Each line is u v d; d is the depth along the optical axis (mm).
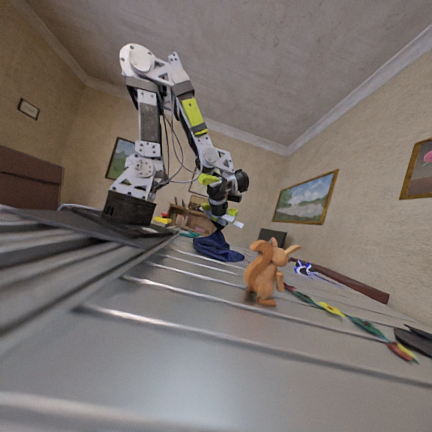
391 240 797
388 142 959
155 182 272
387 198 872
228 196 427
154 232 257
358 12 880
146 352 94
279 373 107
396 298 713
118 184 251
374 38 961
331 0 867
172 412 70
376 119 1087
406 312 669
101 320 107
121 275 173
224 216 396
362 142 1145
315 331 177
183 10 1102
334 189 1277
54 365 74
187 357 98
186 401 75
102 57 1709
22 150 1701
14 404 59
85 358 81
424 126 802
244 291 230
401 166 851
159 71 256
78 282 105
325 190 1368
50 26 1527
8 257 109
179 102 284
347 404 99
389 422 95
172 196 2290
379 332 214
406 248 730
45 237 142
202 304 163
